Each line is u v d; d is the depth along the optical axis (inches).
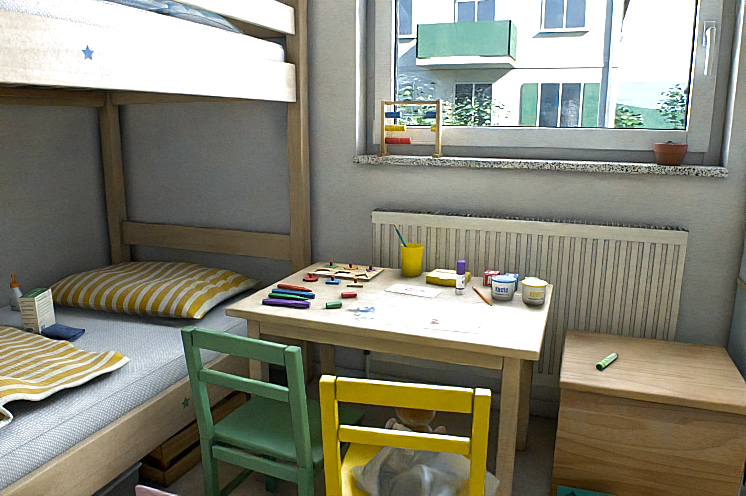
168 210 94.01
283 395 44.07
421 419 43.82
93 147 91.52
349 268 71.68
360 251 82.66
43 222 83.78
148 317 71.64
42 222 83.61
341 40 77.07
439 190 76.49
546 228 68.58
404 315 55.21
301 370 43.08
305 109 78.51
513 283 60.03
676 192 65.95
